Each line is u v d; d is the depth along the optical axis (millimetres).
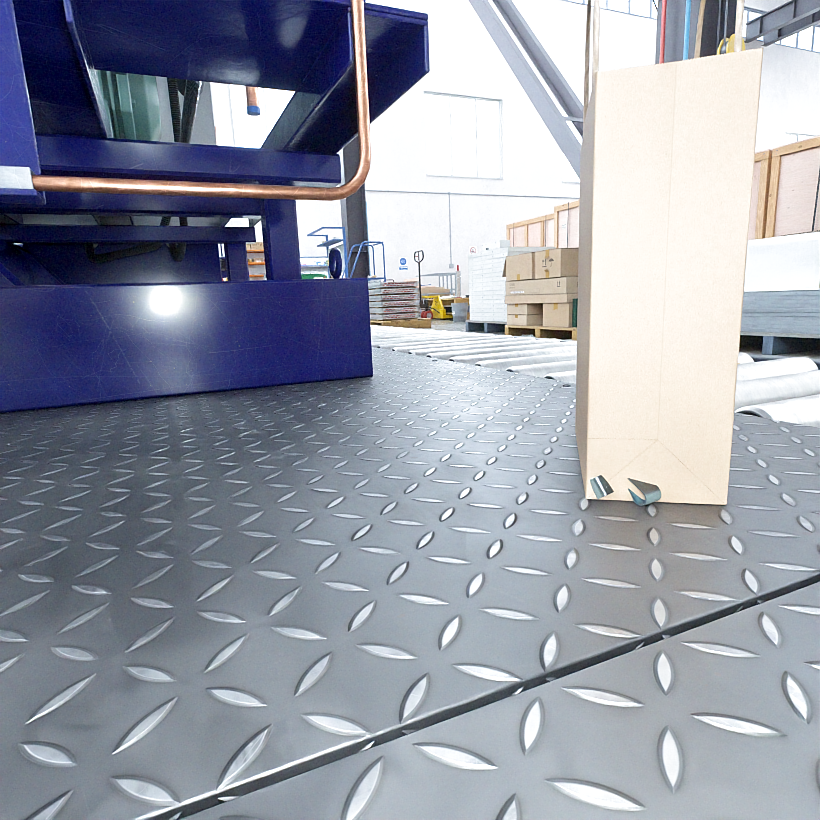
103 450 526
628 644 206
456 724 170
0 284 730
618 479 340
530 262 4651
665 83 292
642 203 306
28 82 535
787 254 3006
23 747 168
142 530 330
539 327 4626
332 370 918
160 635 223
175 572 276
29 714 182
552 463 426
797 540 281
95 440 568
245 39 475
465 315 8868
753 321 3218
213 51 495
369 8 435
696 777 148
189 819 142
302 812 143
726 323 308
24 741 171
